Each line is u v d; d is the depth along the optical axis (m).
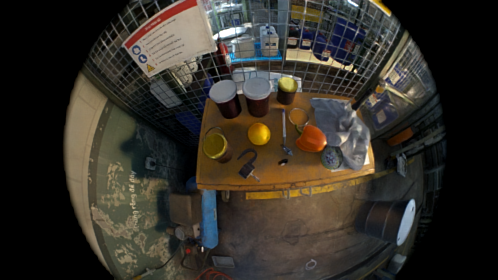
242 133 0.402
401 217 0.312
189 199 0.651
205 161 0.382
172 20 0.135
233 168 0.370
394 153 0.991
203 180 0.364
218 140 0.302
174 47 0.229
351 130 0.375
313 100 0.424
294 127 0.396
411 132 0.629
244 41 1.297
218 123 0.420
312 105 0.417
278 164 0.348
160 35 0.164
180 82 0.605
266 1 0.919
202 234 0.727
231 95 0.308
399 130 0.786
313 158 0.361
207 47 0.266
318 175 0.344
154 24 0.116
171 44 0.214
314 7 0.864
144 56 0.205
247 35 1.533
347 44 1.073
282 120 0.406
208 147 0.299
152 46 0.186
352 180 1.121
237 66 1.740
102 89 0.189
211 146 0.299
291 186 0.344
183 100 0.529
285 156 0.370
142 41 0.146
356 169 0.328
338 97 0.427
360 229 0.828
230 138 0.400
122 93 0.345
